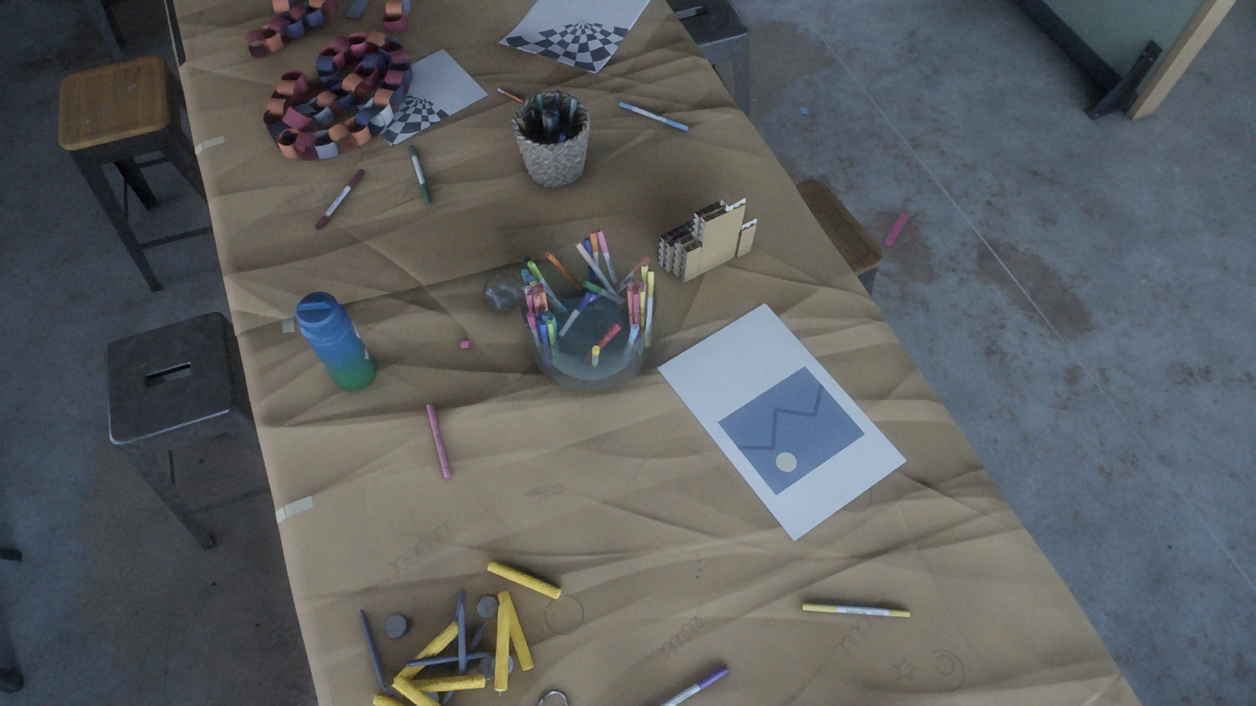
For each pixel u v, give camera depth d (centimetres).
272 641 227.1
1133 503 244.4
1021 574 145.1
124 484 250.0
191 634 228.1
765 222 184.0
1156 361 268.1
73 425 259.9
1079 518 242.4
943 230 295.0
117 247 294.5
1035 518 242.5
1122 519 242.0
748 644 139.8
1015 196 302.5
